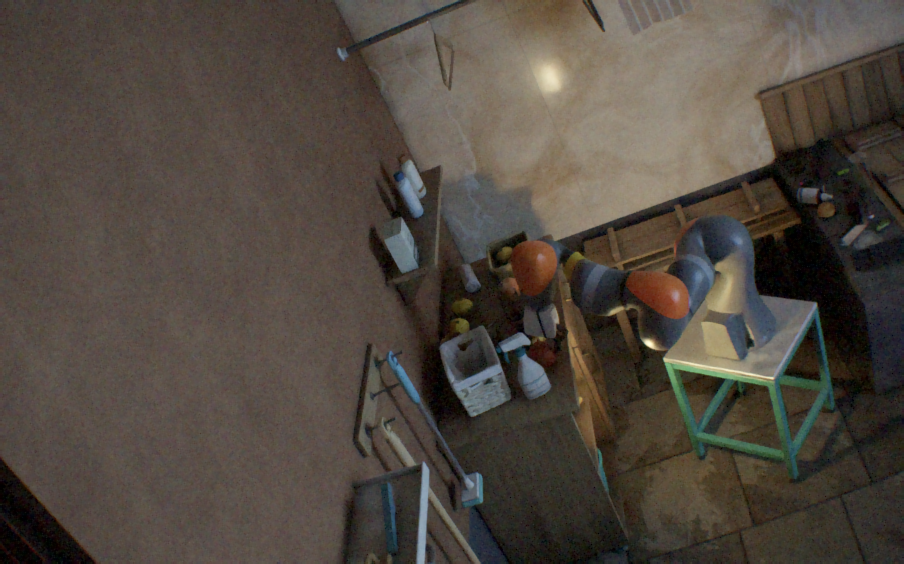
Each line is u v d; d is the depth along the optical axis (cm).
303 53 264.7
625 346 379.7
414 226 288.5
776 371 256.0
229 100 199.2
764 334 267.5
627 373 364.9
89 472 111.0
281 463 165.2
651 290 226.4
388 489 181.5
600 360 379.5
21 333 107.2
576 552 285.1
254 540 145.4
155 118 162.1
